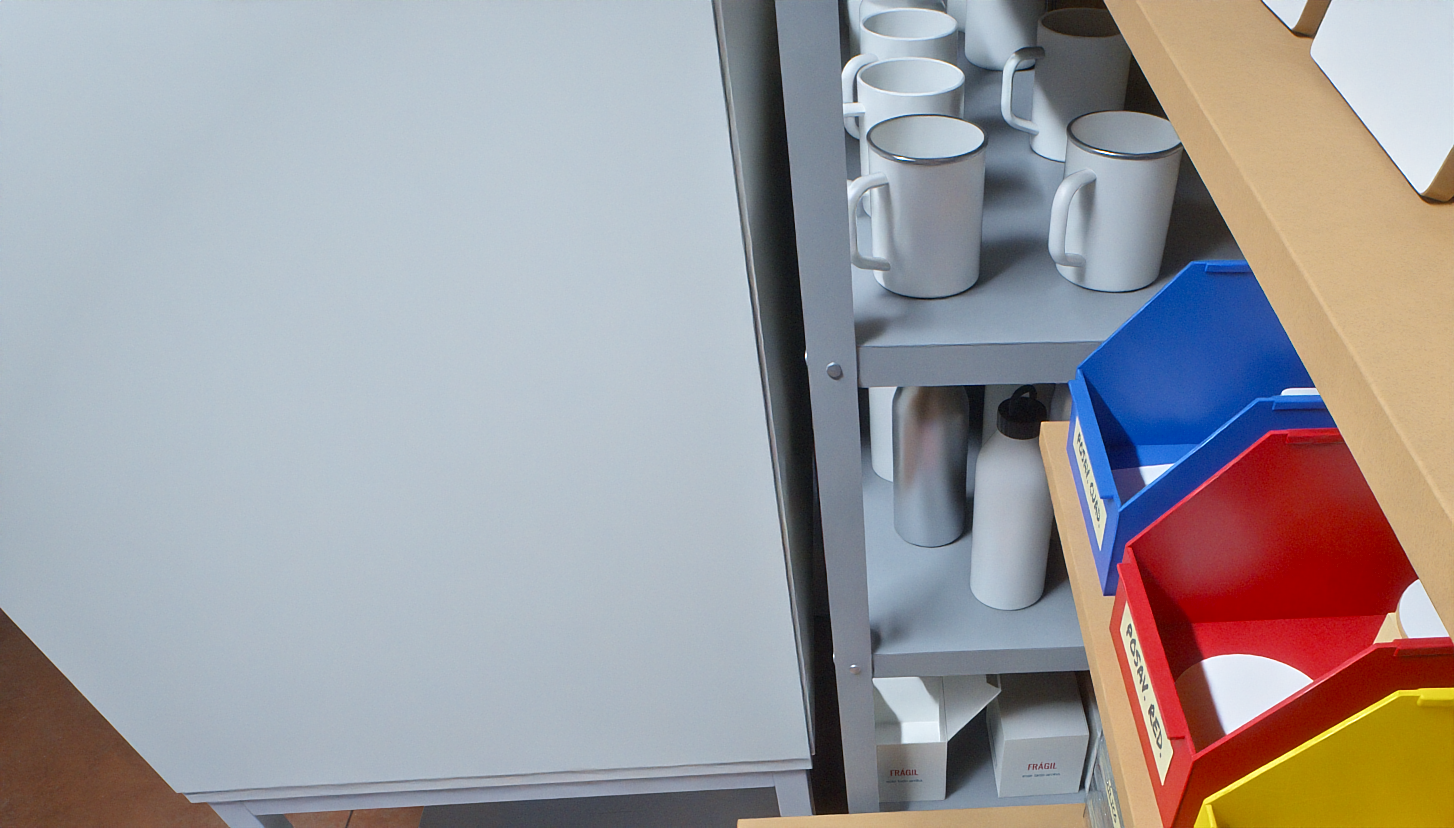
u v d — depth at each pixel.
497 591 1.102
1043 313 0.736
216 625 1.106
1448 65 0.295
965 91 1.001
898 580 1.010
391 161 0.762
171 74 0.705
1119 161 0.682
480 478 0.989
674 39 0.715
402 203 0.786
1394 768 0.417
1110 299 0.750
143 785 2.259
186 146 0.742
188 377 0.882
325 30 0.694
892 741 1.252
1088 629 0.583
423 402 0.920
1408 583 0.568
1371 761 0.412
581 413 0.943
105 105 0.716
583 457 0.980
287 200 0.777
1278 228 0.292
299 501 0.992
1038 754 1.145
